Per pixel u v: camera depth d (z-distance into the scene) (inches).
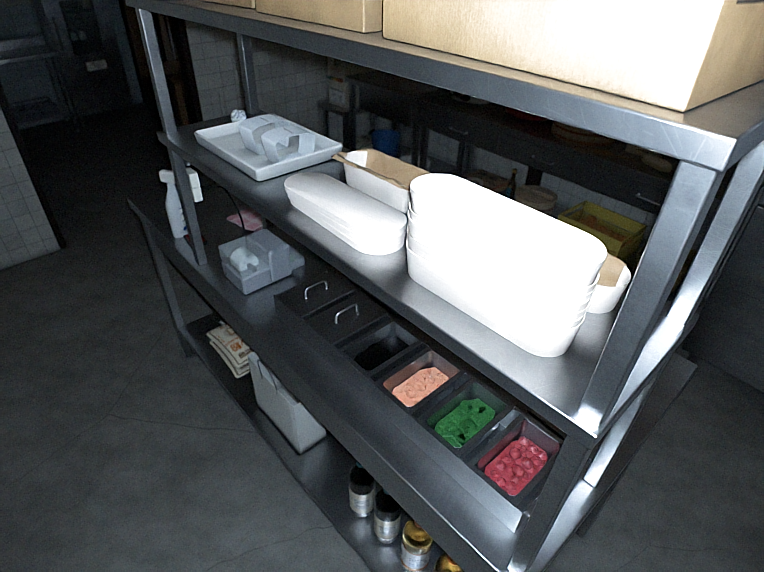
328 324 43.72
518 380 21.26
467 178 129.23
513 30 15.99
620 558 61.17
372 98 134.08
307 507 66.60
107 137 184.74
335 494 60.11
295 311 45.11
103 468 70.37
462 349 23.22
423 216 24.32
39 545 60.65
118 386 83.42
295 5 24.93
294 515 65.60
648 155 87.00
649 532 63.96
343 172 39.13
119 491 67.51
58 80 193.90
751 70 15.37
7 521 62.98
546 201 113.87
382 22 22.38
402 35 20.02
